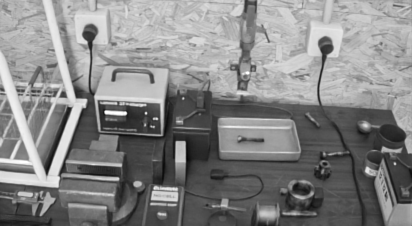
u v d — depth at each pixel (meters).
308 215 1.096
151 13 1.291
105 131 1.273
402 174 1.071
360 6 1.255
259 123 1.328
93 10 1.264
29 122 1.184
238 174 1.198
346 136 1.326
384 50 1.333
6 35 1.338
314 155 1.262
